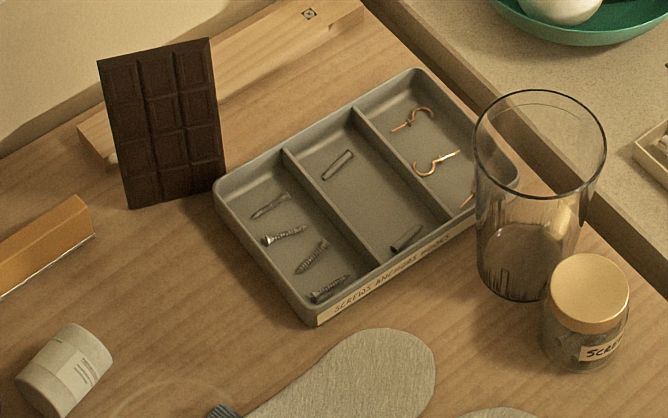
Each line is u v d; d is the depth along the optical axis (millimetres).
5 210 1107
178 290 1072
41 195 1116
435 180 1139
